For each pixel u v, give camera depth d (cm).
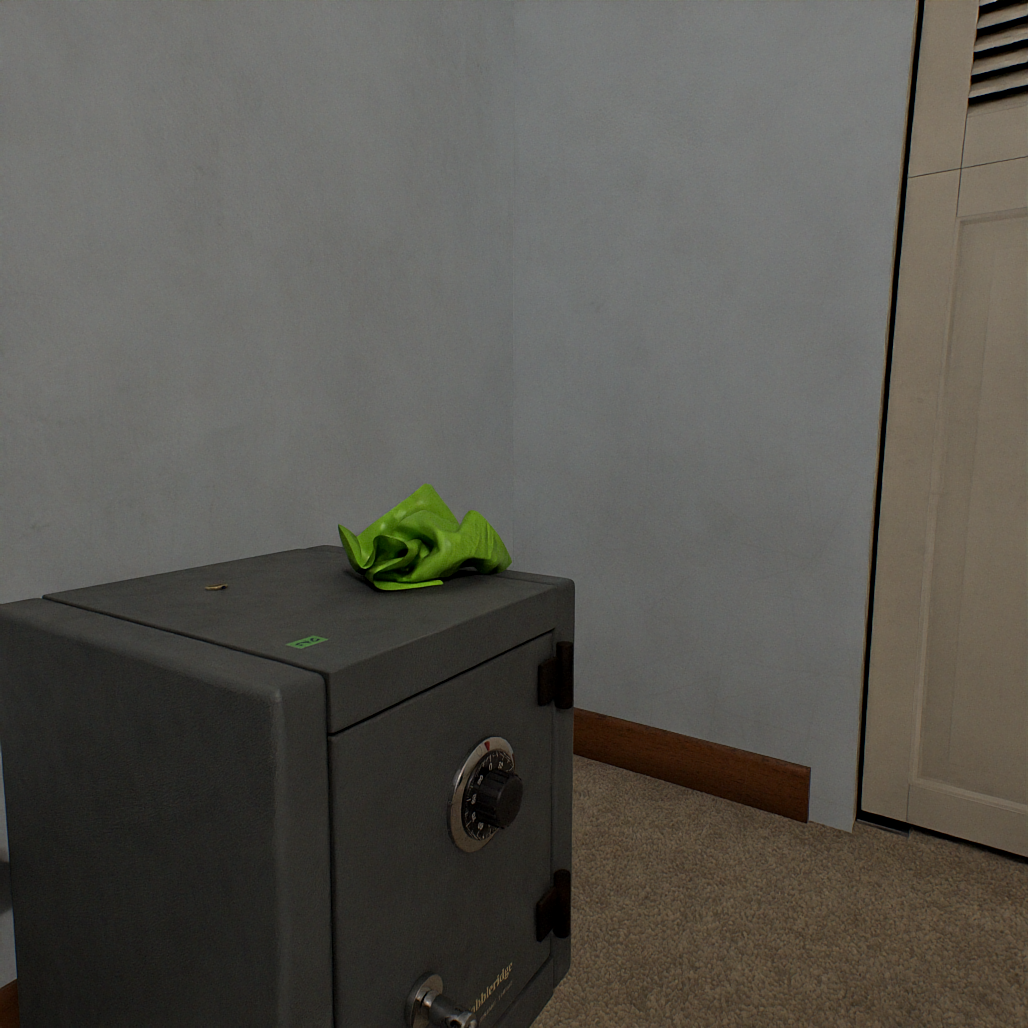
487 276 122.1
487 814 57.8
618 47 113.7
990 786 100.8
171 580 70.7
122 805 52.5
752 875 97.6
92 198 69.1
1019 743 97.9
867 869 99.2
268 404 87.0
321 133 90.9
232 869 45.7
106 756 53.0
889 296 99.5
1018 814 98.9
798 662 108.8
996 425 95.3
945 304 96.8
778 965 81.8
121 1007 55.6
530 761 67.3
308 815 44.4
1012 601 96.5
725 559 113.1
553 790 71.9
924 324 98.3
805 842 105.0
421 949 55.5
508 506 132.9
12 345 64.4
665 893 93.5
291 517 91.1
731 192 106.7
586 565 126.9
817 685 107.7
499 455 129.2
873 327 98.5
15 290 64.4
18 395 65.1
